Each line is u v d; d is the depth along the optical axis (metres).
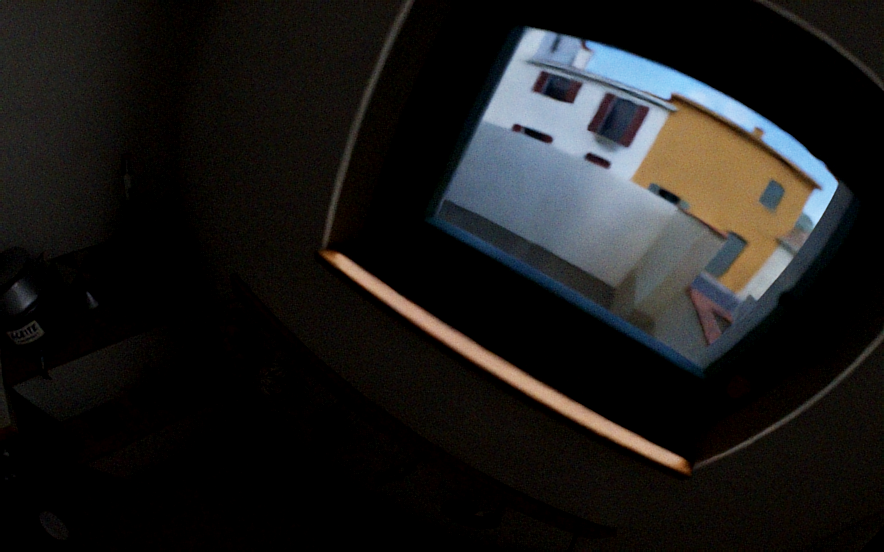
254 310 0.616
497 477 0.398
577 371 0.332
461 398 0.360
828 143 0.104
